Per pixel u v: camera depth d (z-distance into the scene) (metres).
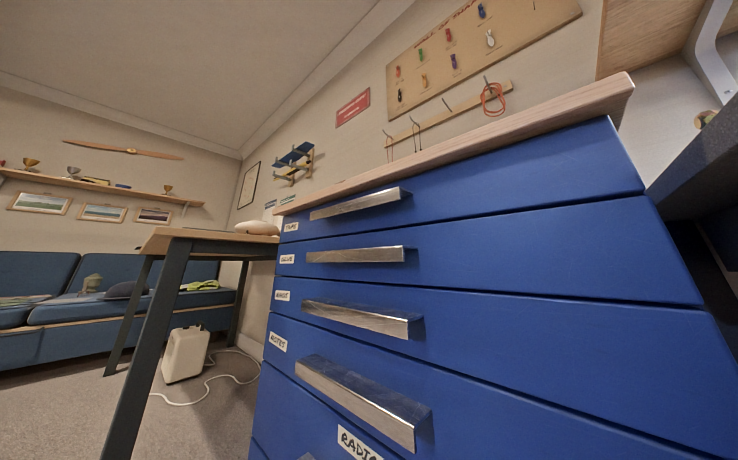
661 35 0.375
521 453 0.161
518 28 0.630
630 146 0.421
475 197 0.233
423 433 0.209
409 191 0.285
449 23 0.826
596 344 0.150
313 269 0.404
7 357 0.897
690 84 0.390
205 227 2.194
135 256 1.708
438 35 0.850
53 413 0.744
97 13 1.150
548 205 0.193
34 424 0.693
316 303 0.319
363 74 1.192
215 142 2.363
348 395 0.239
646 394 0.132
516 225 0.201
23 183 1.495
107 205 1.742
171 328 1.263
